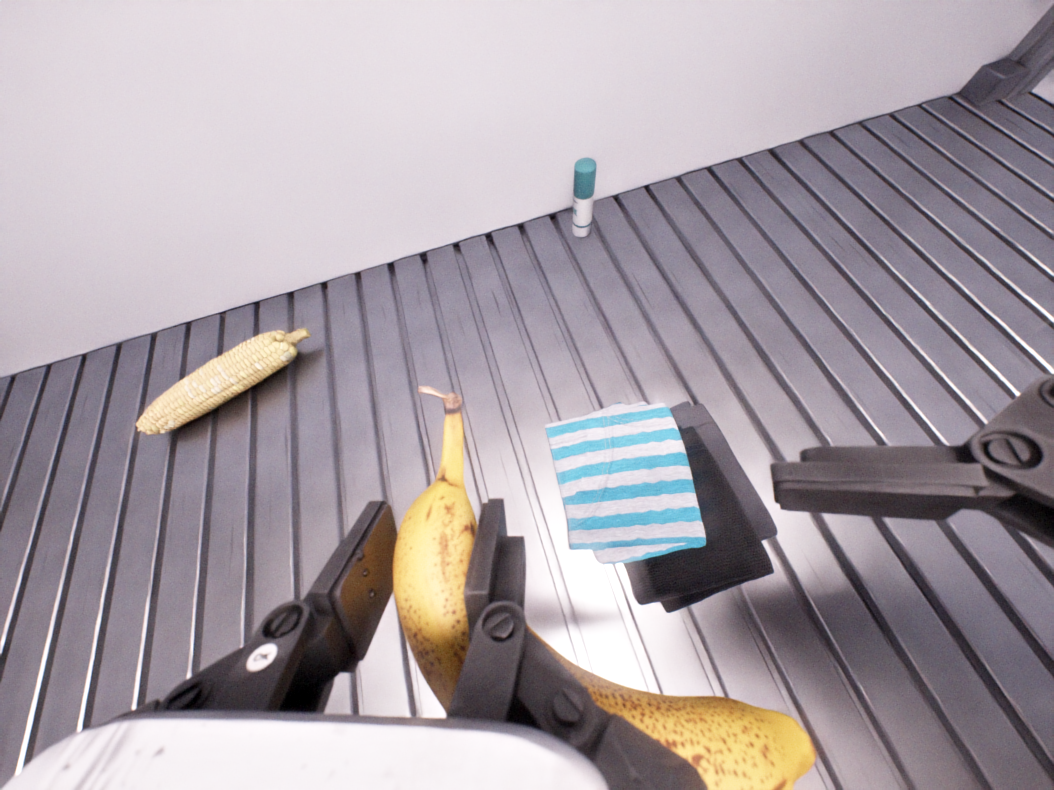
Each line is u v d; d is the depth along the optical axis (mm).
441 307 482
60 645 355
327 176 406
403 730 62
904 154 517
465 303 481
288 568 364
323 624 103
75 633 358
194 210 397
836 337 411
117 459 435
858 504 106
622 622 319
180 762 61
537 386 421
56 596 375
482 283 493
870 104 531
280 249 463
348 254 496
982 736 269
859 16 423
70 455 443
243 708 80
